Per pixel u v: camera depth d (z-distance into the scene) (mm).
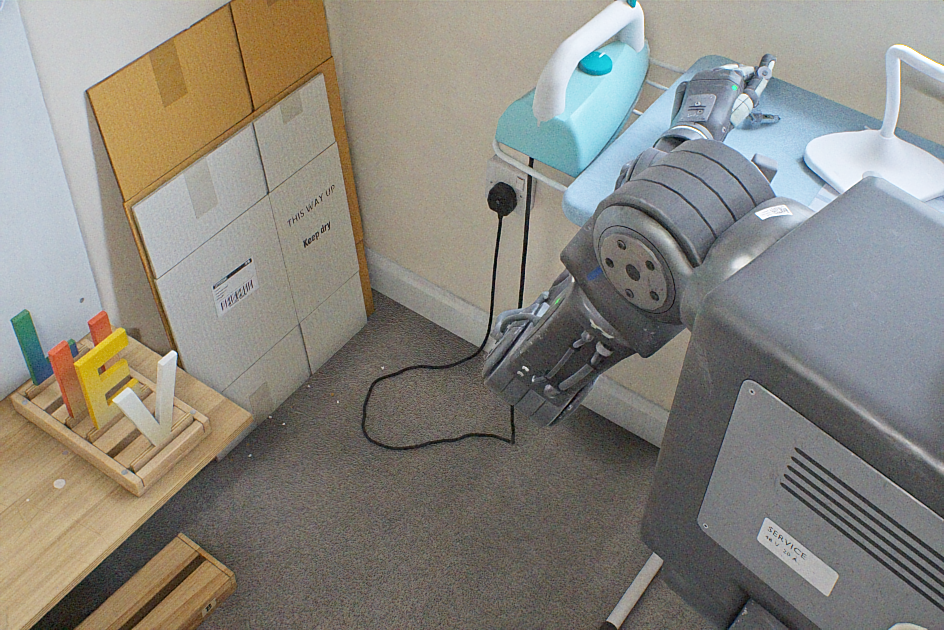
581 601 1959
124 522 1564
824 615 663
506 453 2161
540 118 1336
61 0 1491
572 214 1323
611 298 793
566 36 1745
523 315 1004
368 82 2075
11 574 1505
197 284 1902
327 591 1952
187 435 1627
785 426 608
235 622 1906
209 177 1836
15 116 1474
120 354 1764
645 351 801
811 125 1434
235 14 1768
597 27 1340
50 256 1642
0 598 1481
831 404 577
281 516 2048
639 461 2161
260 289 2041
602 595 1968
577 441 2186
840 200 671
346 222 2183
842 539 618
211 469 2109
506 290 2198
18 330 1575
